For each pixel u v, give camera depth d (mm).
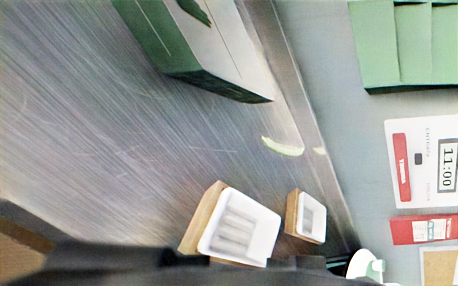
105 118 162
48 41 138
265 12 301
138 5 167
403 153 346
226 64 217
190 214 218
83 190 150
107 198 161
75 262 52
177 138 209
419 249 702
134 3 166
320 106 407
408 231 578
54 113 139
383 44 308
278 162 355
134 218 176
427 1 284
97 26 159
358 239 641
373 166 494
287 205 368
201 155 231
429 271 764
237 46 231
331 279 83
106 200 161
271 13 301
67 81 145
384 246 693
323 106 407
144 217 182
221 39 212
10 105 124
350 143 457
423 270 755
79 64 150
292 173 393
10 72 125
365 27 296
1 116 122
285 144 375
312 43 343
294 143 402
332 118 422
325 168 470
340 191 514
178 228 207
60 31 143
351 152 471
